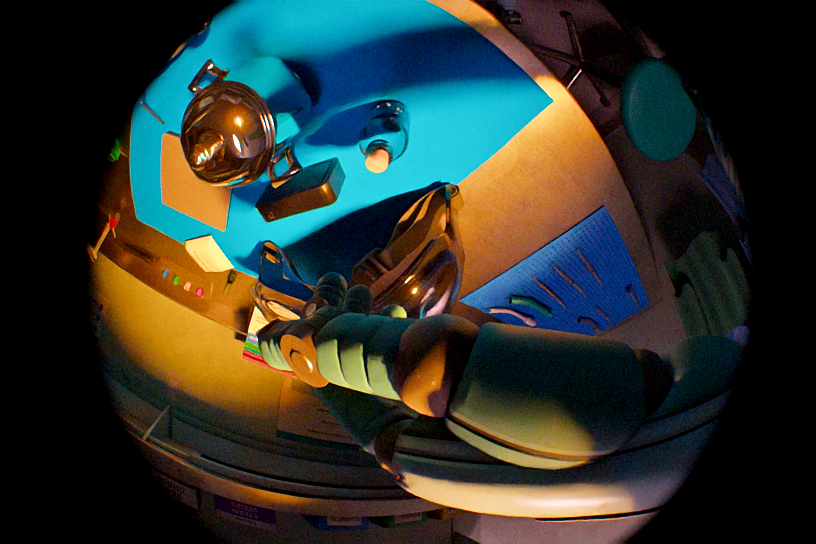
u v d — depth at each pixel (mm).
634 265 408
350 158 272
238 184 174
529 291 475
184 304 462
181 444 323
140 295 411
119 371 273
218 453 397
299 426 583
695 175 494
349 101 216
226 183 159
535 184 296
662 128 387
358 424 55
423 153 270
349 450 629
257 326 429
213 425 427
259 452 475
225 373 524
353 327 52
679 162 561
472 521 690
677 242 559
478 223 352
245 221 336
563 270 425
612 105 837
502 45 165
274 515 298
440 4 134
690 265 456
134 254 347
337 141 253
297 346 52
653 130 404
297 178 260
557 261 406
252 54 150
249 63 124
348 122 236
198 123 110
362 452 647
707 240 408
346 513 325
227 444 429
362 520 359
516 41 159
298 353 53
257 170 166
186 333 489
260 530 327
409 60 184
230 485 235
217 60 138
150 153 197
